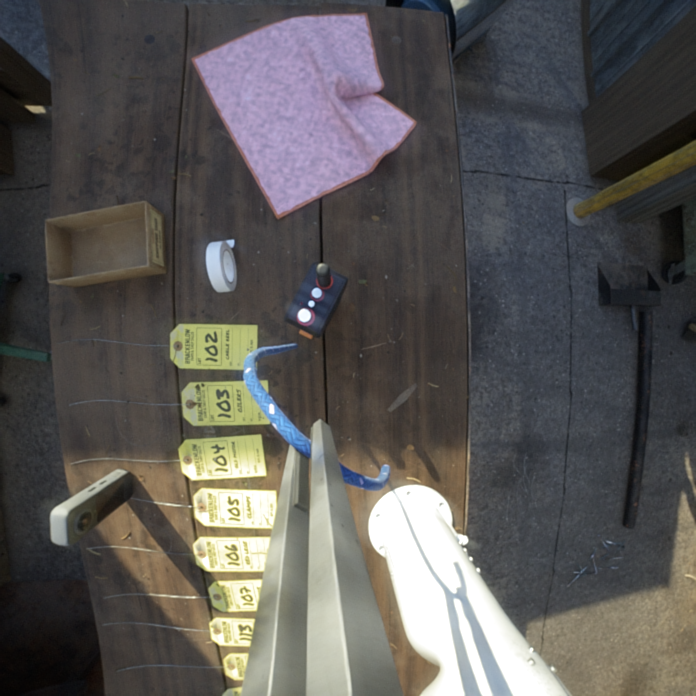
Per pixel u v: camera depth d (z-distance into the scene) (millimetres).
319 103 383
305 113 382
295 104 380
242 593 408
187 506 395
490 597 241
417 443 421
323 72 348
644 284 1367
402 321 411
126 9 352
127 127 362
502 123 1263
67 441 375
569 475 1377
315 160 385
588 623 1452
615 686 1498
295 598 62
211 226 382
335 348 404
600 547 1425
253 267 390
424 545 312
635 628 1490
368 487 123
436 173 406
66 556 1169
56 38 346
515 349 1315
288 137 382
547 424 1349
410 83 396
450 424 424
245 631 411
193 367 388
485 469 1329
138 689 401
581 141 1304
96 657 1011
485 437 1321
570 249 1320
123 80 357
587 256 1331
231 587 406
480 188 1267
